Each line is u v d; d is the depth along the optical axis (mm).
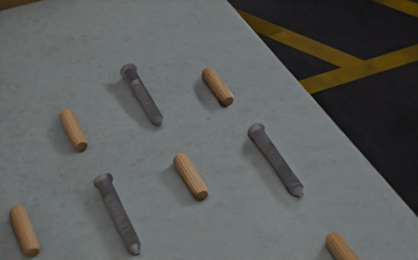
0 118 468
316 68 1844
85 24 537
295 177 416
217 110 467
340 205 409
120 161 438
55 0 560
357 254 385
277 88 480
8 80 494
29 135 456
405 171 1590
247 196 416
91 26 535
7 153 446
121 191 421
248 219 404
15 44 522
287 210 407
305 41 1920
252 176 426
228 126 456
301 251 388
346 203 410
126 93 481
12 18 545
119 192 421
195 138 450
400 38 1918
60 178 430
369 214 404
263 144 433
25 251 386
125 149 445
